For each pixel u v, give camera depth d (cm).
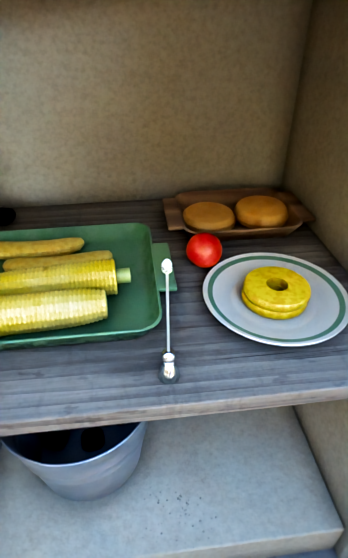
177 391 41.0
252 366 43.6
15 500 69.2
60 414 38.9
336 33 56.3
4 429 38.9
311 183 67.9
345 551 65.9
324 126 61.8
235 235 64.0
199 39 64.0
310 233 67.8
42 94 66.4
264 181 80.9
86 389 41.4
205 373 42.9
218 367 43.6
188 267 59.8
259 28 64.0
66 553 62.4
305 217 66.4
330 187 61.4
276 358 44.5
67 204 79.1
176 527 65.2
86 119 69.6
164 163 76.2
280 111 72.6
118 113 69.6
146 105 69.3
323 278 54.6
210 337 47.4
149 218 73.3
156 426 80.8
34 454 72.2
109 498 69.2
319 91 62.5
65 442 75.7
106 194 78.8
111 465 60.3
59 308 45.4
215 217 67.8
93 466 57.5
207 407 40.5
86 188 77.5
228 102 70.6
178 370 42.1
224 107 71.0
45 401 40.2
